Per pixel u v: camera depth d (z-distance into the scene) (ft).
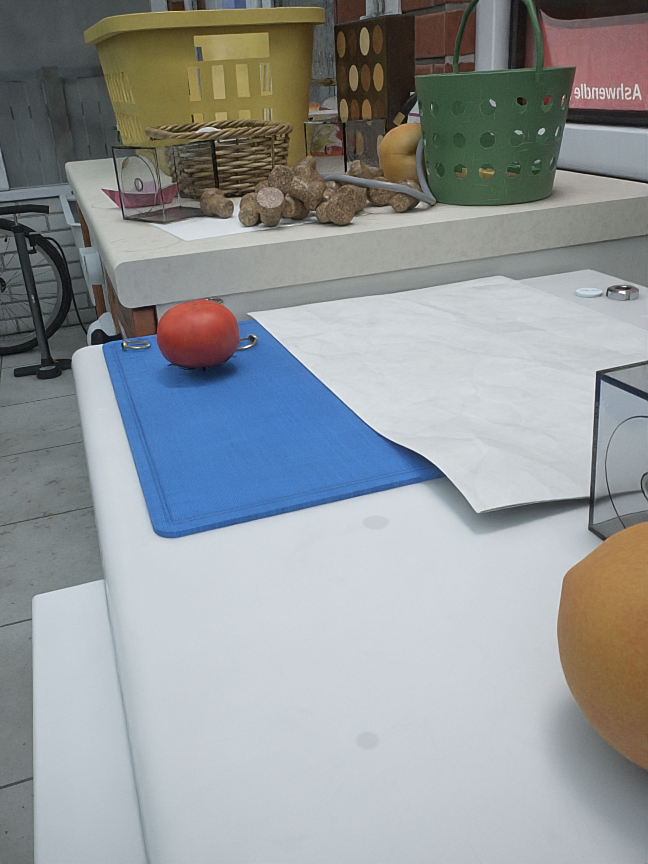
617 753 0.785
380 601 1.029
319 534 1.186
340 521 1.216
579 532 1.151
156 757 0.820
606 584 0.703
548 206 2.540
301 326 2.105
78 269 11.871
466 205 2.648
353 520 1.217
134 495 1.331
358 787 0.765
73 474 7.524
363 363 1.815
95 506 1.361
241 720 0.853
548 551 1.111
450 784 0.762
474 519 1.200
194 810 0.752
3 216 11.242
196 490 1.311
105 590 1.191
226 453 1.433
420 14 4.256
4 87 15.653
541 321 2.063
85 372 1.924
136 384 1.786
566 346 1.875
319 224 2.479
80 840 0.799
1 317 11.768
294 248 2.276
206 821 0.740
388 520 1.211
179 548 1.173
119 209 3.015
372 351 1.888
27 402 9.331
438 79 2.486
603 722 0.703
